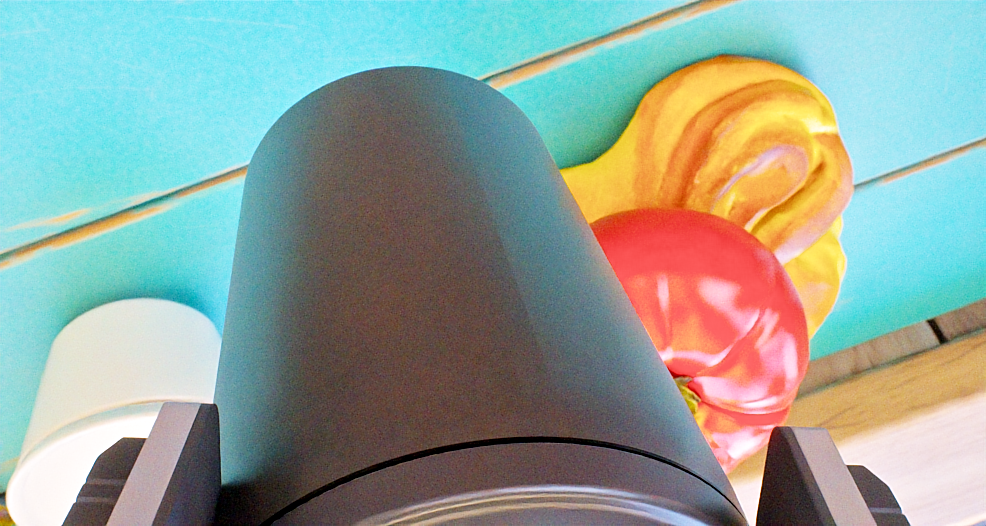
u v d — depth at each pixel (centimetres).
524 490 15.1
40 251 40.8
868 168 49.6
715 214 42.7
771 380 37.7
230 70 37.1
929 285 58.0
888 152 49.2
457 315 17.8
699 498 16.3
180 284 43.8
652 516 15.8
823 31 42.9
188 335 41.8
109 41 35.2
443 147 22.0
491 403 16.2
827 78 44.8
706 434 38.6
